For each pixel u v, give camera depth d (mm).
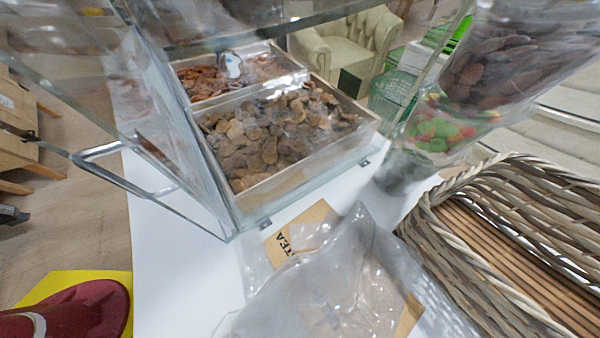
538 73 180
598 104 1266
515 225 334
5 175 1453
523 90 190
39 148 1602
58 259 1117
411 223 279
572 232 294
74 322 347
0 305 1023
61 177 1415
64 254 1130
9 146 1233
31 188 1372
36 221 1250
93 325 363
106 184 1397
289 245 335
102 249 1134
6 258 1138
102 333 360
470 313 263
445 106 259
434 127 250
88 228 1210
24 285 1060
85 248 1142
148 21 806
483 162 289
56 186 1394
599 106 1255
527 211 315
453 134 238
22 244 1175
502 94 198
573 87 1368
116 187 1380
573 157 1267
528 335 206
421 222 254
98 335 357
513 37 187
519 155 292
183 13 838
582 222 284
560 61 171
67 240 1174
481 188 348
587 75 1324
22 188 1333
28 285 1058
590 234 283
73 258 1115
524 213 321
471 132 233
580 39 176
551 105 1284
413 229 282
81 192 1361
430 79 1483
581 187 274
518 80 184
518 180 308
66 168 1485
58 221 1244
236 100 459
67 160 1531
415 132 277
